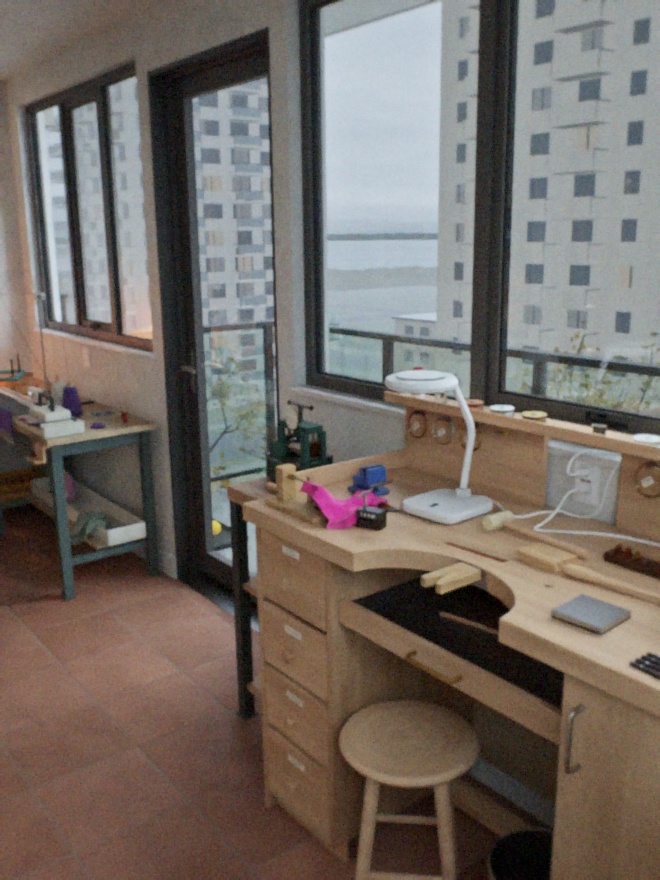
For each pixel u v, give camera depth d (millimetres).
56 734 2671
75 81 3966
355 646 1986
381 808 2153
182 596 3702
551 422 1969
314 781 2095
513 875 1825
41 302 4905
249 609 2681
